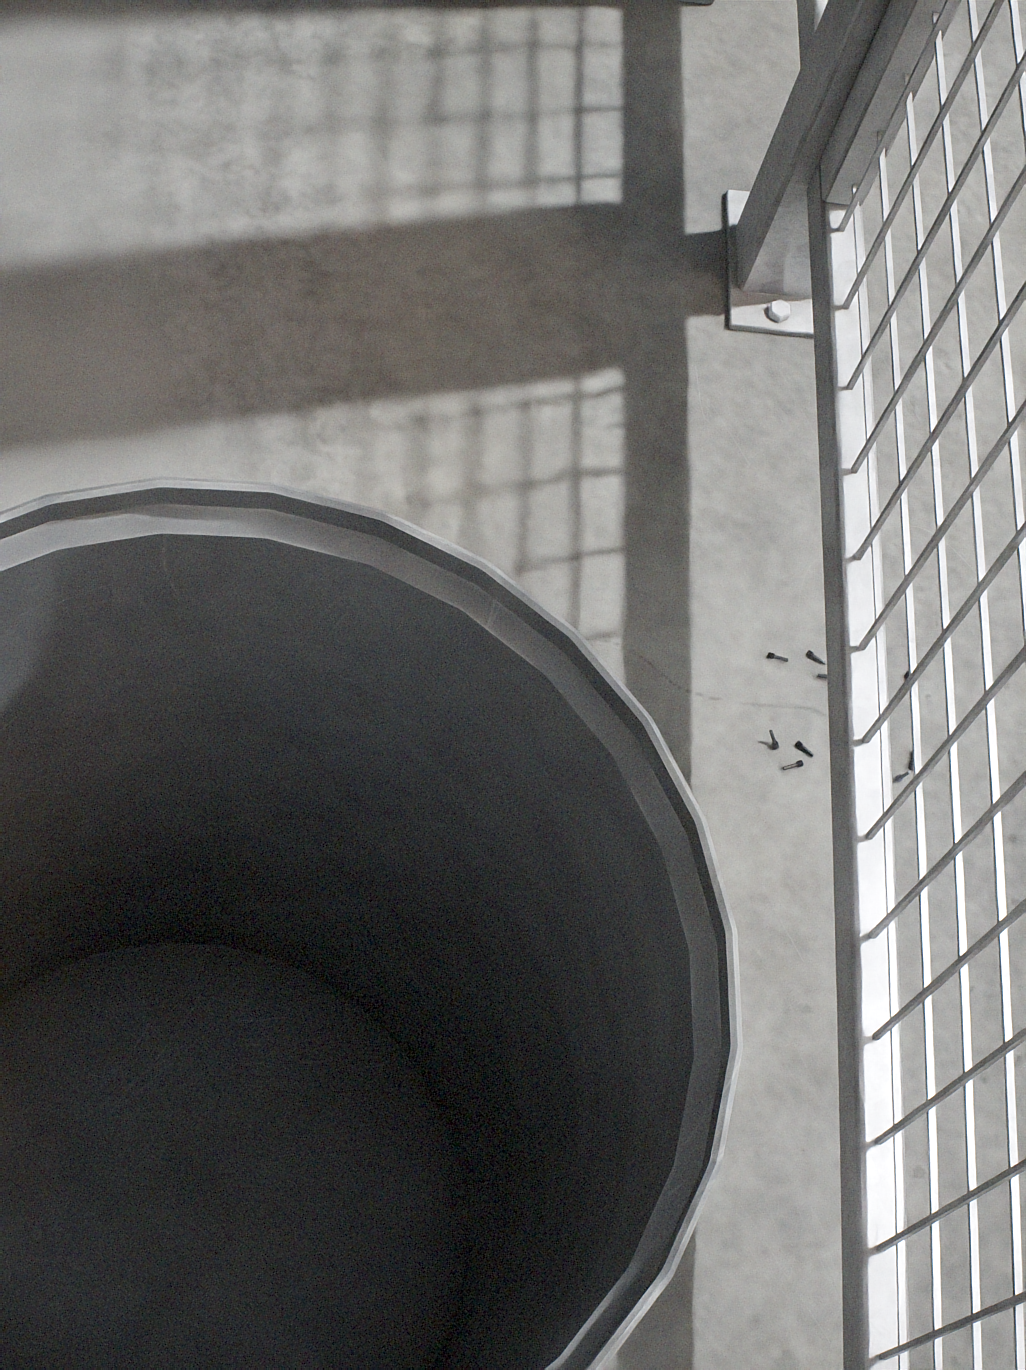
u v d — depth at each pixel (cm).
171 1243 115.4
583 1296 79.9
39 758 96.3
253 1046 120.0
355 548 83.1
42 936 114.8
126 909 115.9
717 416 139.1
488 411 137.1
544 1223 97.6
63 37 143.5
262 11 146.3
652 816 80.8
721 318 141.9
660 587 134.1
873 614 118.3
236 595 86.9
